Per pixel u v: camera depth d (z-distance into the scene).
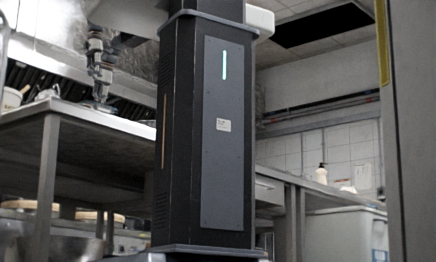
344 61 7.552
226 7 1.864
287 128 7.820
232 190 1.698
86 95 6.231
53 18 5.680
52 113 2.123
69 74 5.211
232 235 1.668
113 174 3.249
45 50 5.677
